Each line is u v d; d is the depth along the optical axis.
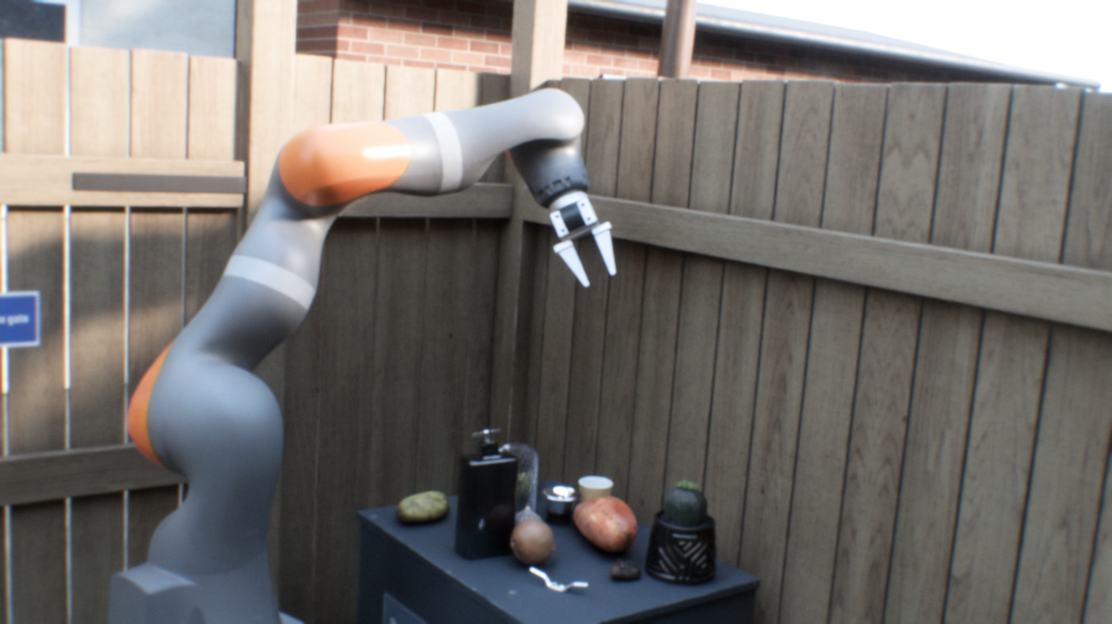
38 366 1.896
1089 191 1.461
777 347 1.905
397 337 2.370
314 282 1.735
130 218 1.947
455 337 2.456
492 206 2.403
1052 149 1.499
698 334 2.056
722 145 1.987
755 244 1.875
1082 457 1.483
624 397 2.229
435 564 1.834
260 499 1.638
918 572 1.697
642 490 2.197
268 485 1.643
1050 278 1.463
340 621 2.404
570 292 2.353
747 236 1.889
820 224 1.825
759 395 1.942
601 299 2.273
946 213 1.634
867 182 1.743
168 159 1.953
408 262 2.356
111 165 1.889
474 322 2.479
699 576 1.823
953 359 1.634
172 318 2.019
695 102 2.037
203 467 1.587
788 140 1.866
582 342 2.328
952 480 1.643
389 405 2.387
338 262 2.261
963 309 1.618
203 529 1.608
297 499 2.295
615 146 2.219
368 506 2.398
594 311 2.293
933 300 1.657
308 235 1.767
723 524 2.024
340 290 2.274
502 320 2.482
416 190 1.831
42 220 1.861
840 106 1.778
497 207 2.411
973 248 1.601
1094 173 1.454
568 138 1.903
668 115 2.094
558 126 1.890
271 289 1.672
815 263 1.776
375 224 2.296
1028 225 1.532
